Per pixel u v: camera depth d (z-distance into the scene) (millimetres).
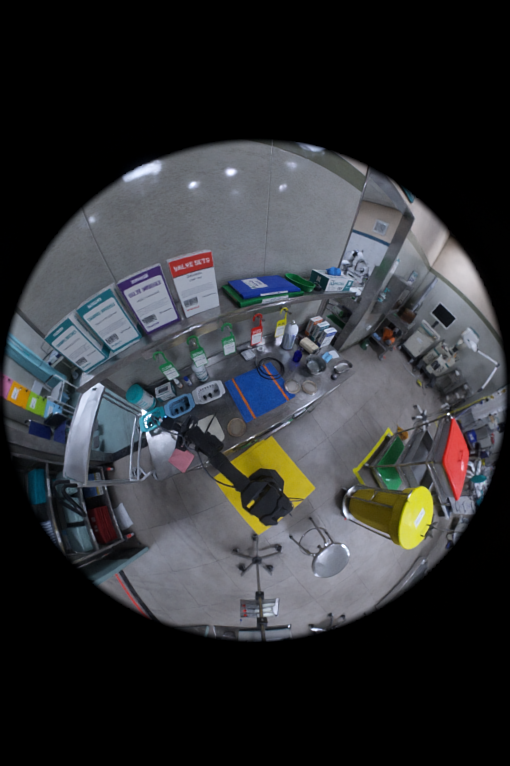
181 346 667
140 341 360
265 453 771
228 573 762
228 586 667
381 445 1435
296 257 519
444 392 1642
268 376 863
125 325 305
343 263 1865
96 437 1214
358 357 2146
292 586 665
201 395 788
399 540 337
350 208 295
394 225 1078
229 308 433
